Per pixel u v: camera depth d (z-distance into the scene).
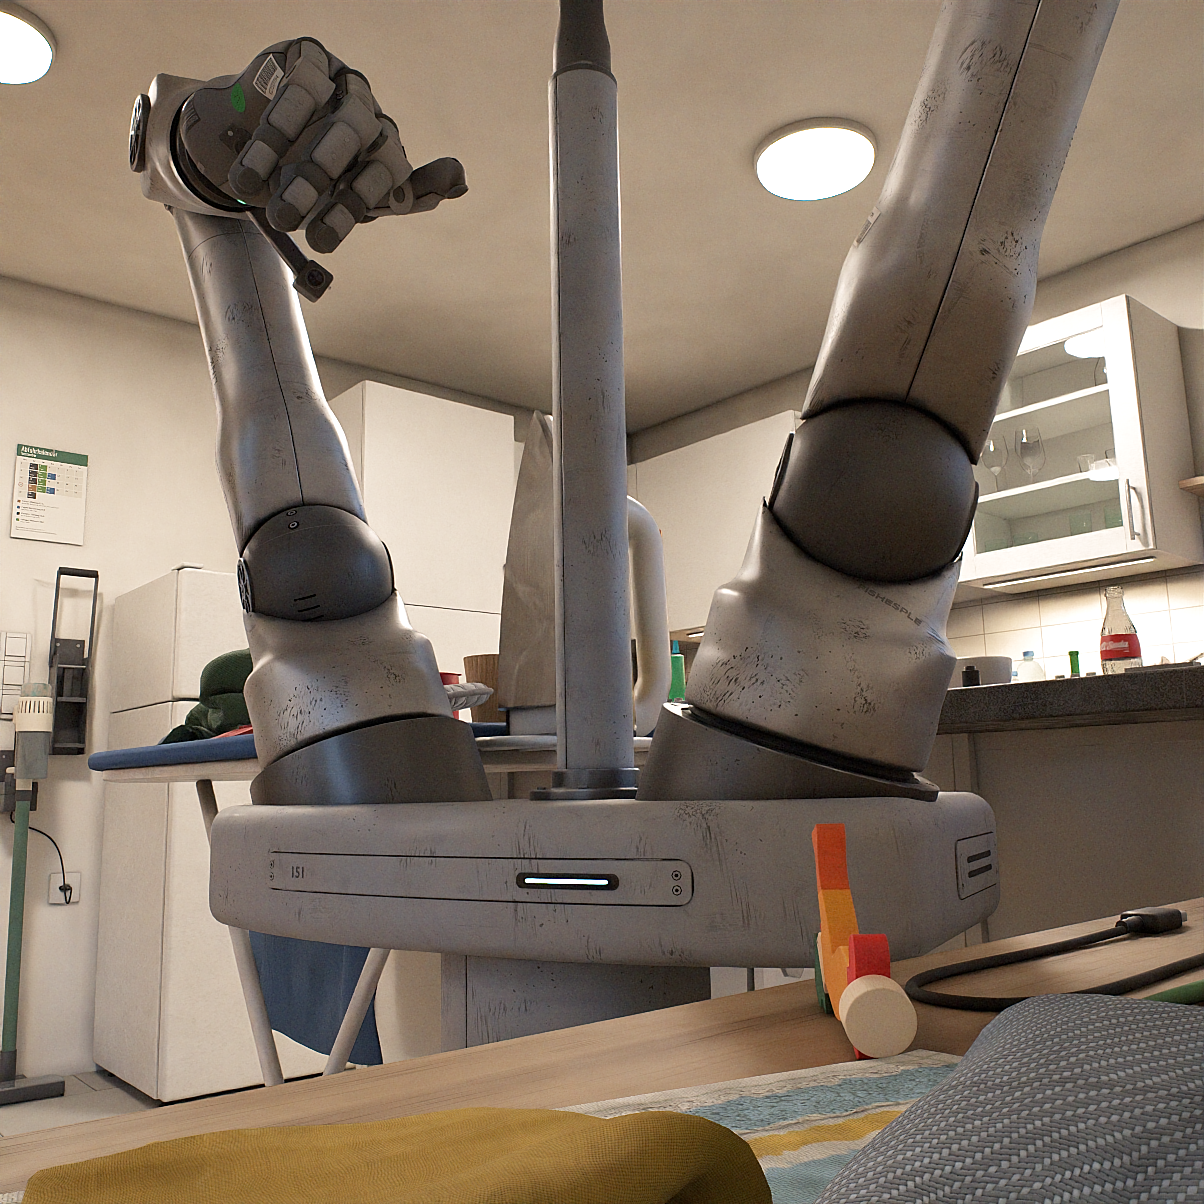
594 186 0.782
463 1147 0.153
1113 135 2.782
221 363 0.849
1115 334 3.028
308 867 0.637
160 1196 0.148
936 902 0.533
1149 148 2.842
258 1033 1.300
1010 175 0.526
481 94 2.577
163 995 2.835
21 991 3.172
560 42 0.812
